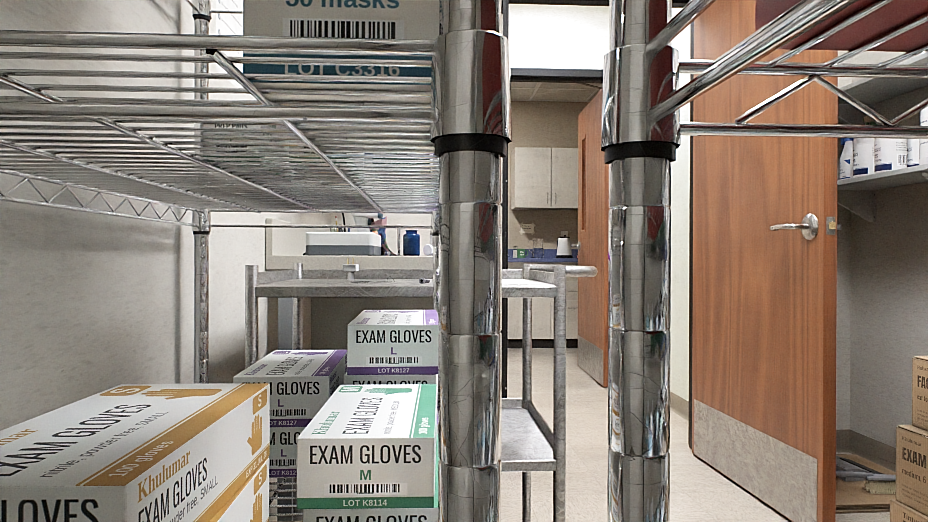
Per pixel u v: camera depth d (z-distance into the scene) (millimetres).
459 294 237
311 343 2301
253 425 486
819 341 1956
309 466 563
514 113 6702
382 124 394
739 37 2437
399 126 396
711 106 2661
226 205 1002
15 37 236
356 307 2310
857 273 2854
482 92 233
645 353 250
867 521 2123
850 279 2901
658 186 251
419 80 296
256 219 1583
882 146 2350
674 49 252
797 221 2069
